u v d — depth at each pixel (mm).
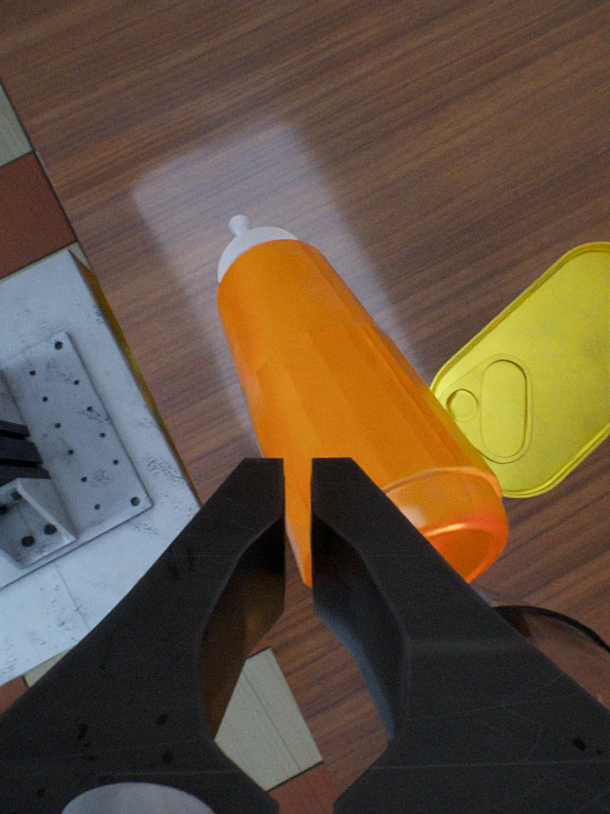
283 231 259
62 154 321
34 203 1145
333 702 282
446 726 75
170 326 307
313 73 324
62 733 74
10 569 581
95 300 629
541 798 67
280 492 120
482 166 316
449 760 71
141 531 593
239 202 315
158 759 72
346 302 214
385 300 307
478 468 165
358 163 317
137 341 307
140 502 587
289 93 323
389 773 70
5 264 1130
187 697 79
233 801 67
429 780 69
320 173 317
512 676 82
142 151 320
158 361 305
